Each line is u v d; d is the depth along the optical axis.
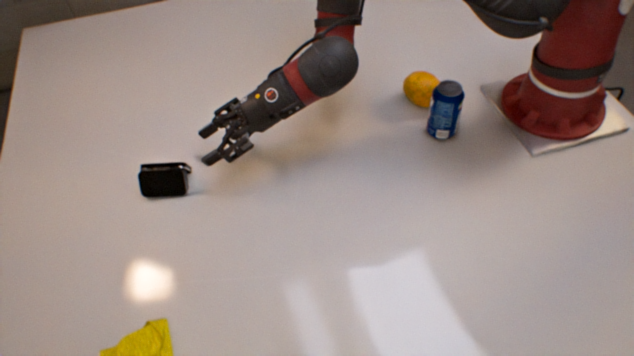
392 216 0.905
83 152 1.056
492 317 0.774
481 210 0.902
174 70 1.217
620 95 1.090
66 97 1.175
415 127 1.045
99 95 1.172
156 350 0.762
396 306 0.794
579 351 0.734
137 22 1.361
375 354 0.748
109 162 1.033
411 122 1.055
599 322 0.759
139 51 1.275
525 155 0.979
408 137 1.028
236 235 0.899
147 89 1.176
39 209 0.964
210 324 0.793
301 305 0.805
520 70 1.141
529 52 1.180
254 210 0.932
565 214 0.886
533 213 0.891
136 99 1.156
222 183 0.979
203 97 1.147
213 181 0.983
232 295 0.823
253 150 1.030
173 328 0.793
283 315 0.796
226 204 0.945
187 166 0.961
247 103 0.879
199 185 0.979
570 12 0.853
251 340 0.773
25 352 0.783
